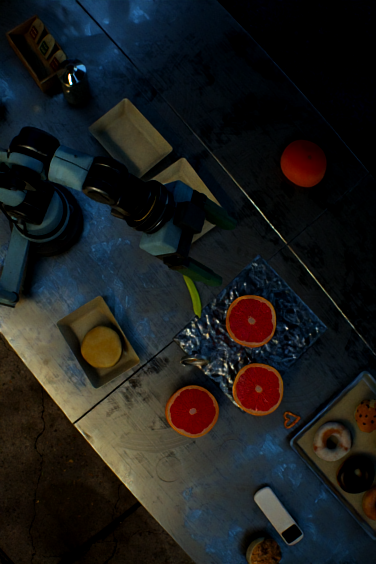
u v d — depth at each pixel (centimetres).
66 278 125.6
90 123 130.0
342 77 236.3
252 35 234.9
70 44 131.9
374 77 237.8
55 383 122.8
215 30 135.5
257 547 116.6
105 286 126.2
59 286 125.3
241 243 129.9
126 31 133.5
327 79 235.5
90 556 205.2
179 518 121.7
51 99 129.9
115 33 133.2
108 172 70.0
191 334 126.6
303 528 123.8
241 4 236.3
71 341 122.0
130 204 72.7
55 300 124.9
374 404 121.3
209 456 123.9
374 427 121.2
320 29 238.2
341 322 129.9
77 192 128.0
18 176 66.3
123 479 121.7
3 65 129.8
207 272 80.7
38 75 129.7
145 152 130.2
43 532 204.7
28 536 203.9
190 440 124.0
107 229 127.6
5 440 207.6
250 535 122.6
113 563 205.6
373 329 130.4
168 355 125.7
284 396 126.9
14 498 205.2
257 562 115.2
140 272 127.2
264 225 130.8
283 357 127.8
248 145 132.7
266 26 236.0
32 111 129.2
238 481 123.8
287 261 130.4
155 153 130.4
